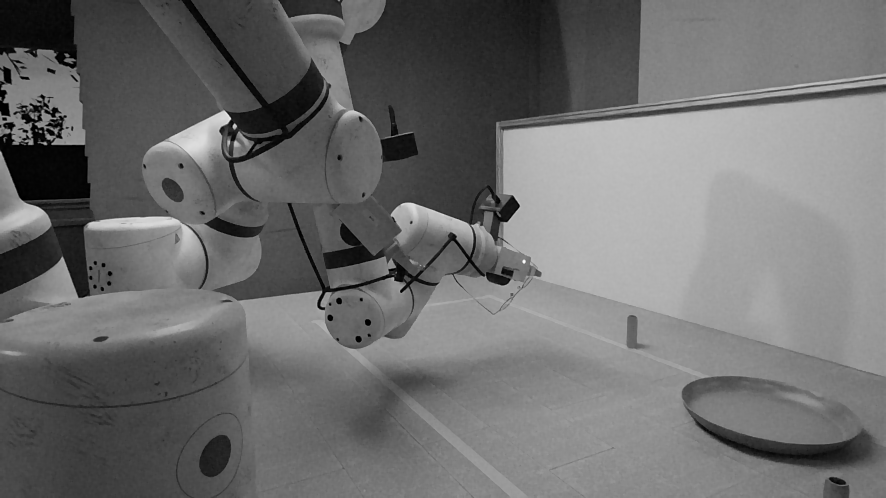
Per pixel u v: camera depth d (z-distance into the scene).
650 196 1.486
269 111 0.495
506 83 3.312
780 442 0.749
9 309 0.404
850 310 1.081
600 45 2.944
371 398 0.977
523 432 0.847
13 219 0.419
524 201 1.979
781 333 1.204
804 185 1.139
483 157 3.295
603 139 1.621
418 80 3.049
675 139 1.404
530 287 1.820
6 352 0.313
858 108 1.044
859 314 1.068
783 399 0.933
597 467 0.747
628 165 1.545
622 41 2.807
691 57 1.544
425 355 1.191
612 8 2.850
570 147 1.747
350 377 1.074
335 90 0.861
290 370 1.115
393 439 0.831
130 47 2.412
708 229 1.341
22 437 0.314
